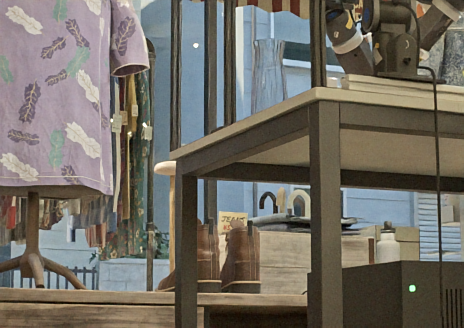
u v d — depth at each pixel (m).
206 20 3.749
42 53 2.896
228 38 2.195
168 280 2.919
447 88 1.884
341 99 1.779
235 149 2.068
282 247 3.200
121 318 2.576
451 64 3.576
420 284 1.902
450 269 1.933
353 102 1.796
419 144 2.179
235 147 2.069
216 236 2.832
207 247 2.812
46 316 2.492
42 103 2.870
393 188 2.534
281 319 3.550
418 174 2.568
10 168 2.827
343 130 2.033
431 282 1.912
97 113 2.950
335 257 1.740
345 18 2.173
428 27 2.187
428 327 1.896
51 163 2.849
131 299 2.596
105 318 2.558
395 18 1.900
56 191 2.945
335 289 1.731
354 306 2.029
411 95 1.850
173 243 3.234
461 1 2.171
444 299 1.918
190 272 2.295
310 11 1.798
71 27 2.931
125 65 3.039
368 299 1.985
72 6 2.940
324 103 1.776
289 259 3.207
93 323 2.542
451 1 2.171
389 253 3.494
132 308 2.593
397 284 1.899
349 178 2.488
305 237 3.248
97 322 2.547
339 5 2.163
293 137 1.899
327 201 1.750
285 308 2.985
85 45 2.960
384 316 1.931
